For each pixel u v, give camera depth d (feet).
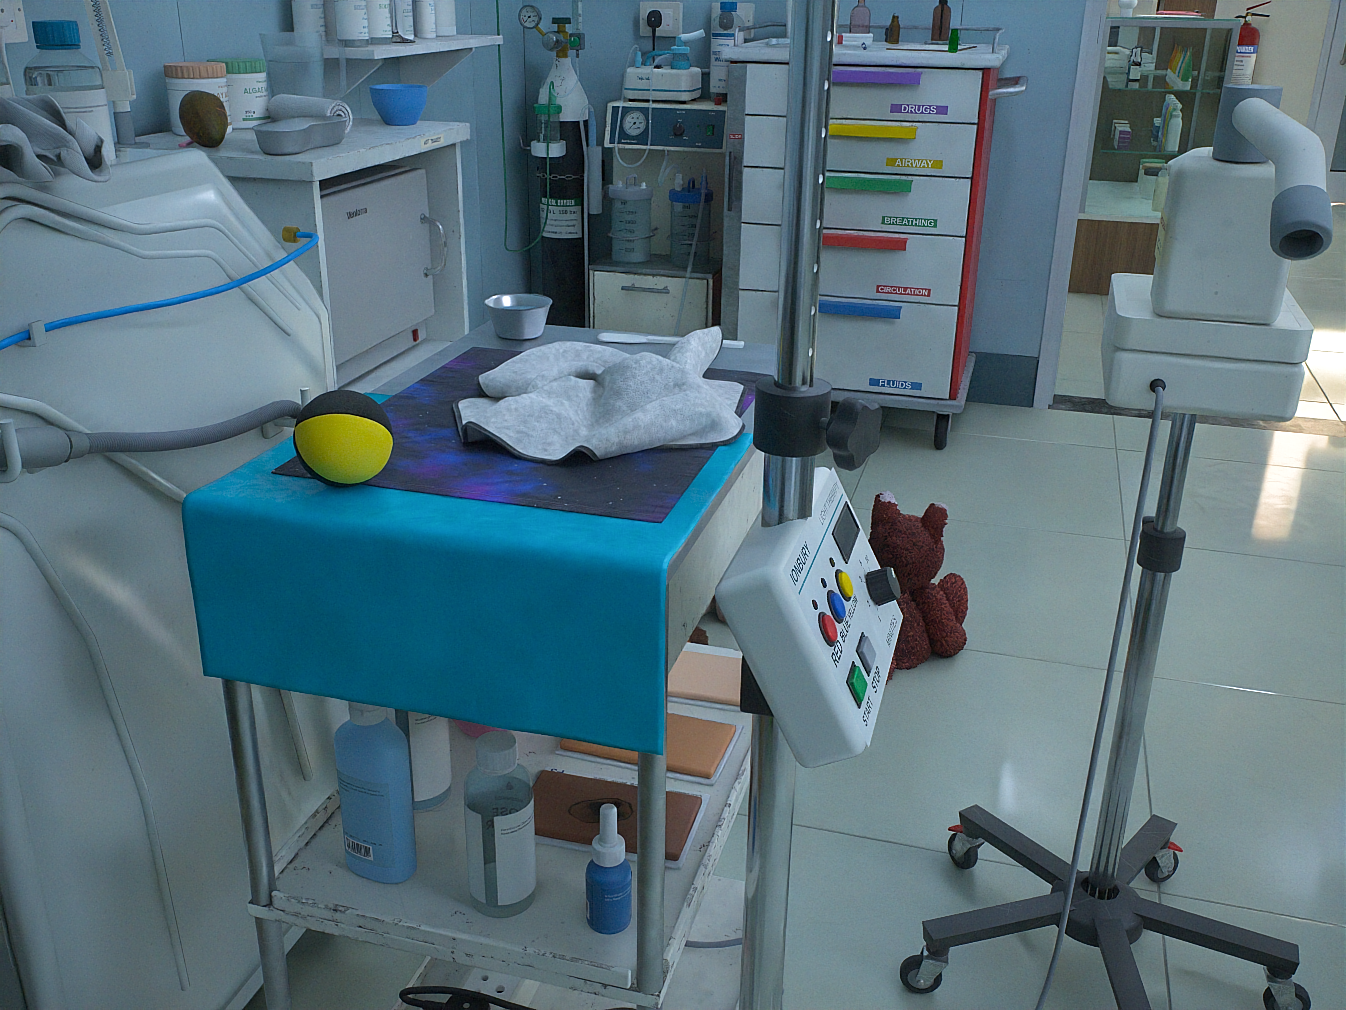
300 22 8.093
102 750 3.508
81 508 3.349
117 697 3.542
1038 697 7.082
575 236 11.945
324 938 5.267
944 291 10.045
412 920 3.122
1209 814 6.109
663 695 2.564
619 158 11.399
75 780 3.417
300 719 4.562
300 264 6.483
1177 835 5.958
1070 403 11.949
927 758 6.521
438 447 3.056
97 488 3.398
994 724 6.822
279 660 2.818
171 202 3.534
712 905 4.622
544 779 3.604
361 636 2.728
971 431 11.187
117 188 3.336
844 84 9.687
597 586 2.513
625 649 2.550
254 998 4.958
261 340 4.000
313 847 3.377
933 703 7.012
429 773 3.471
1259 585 8.416
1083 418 11.550
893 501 7.240
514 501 2.751
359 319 7.177
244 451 3.983
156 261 3.462
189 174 3.610
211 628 2.842
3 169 3.330
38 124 3.003
